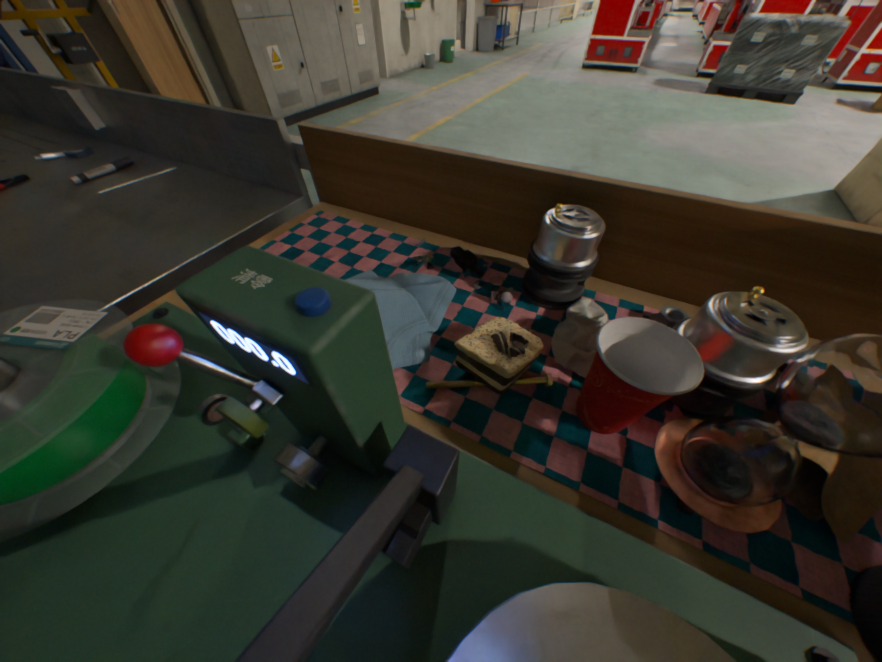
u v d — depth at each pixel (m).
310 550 0.240
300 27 3.464
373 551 0.138
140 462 0.284
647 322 0.272
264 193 0.679
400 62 5.853
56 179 0.727
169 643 0.206
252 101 3.520
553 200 0.435
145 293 0.479
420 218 0.564
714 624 0.213
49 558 0.237
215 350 0.371
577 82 5.473
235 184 0.710
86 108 0.803
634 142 3.406
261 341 0.150
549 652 0.170
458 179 0.479
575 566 0.234
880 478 0.271
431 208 0.538
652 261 0.429
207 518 0.255
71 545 0.242
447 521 0.253
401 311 0.384
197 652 0.204
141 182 0.716
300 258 0.517
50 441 0.230
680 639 0.174
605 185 0.393
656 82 5.480
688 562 0.247
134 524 0.252
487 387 0.353
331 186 0.612
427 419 0.328
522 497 0.265
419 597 0.222
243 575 0.230
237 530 0.249
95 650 0.204
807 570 0.243
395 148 0.492
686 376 0.248
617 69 6.307
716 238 0.377
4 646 0.205
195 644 0.206
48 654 0.203
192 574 0.230
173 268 0.502
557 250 0.376
